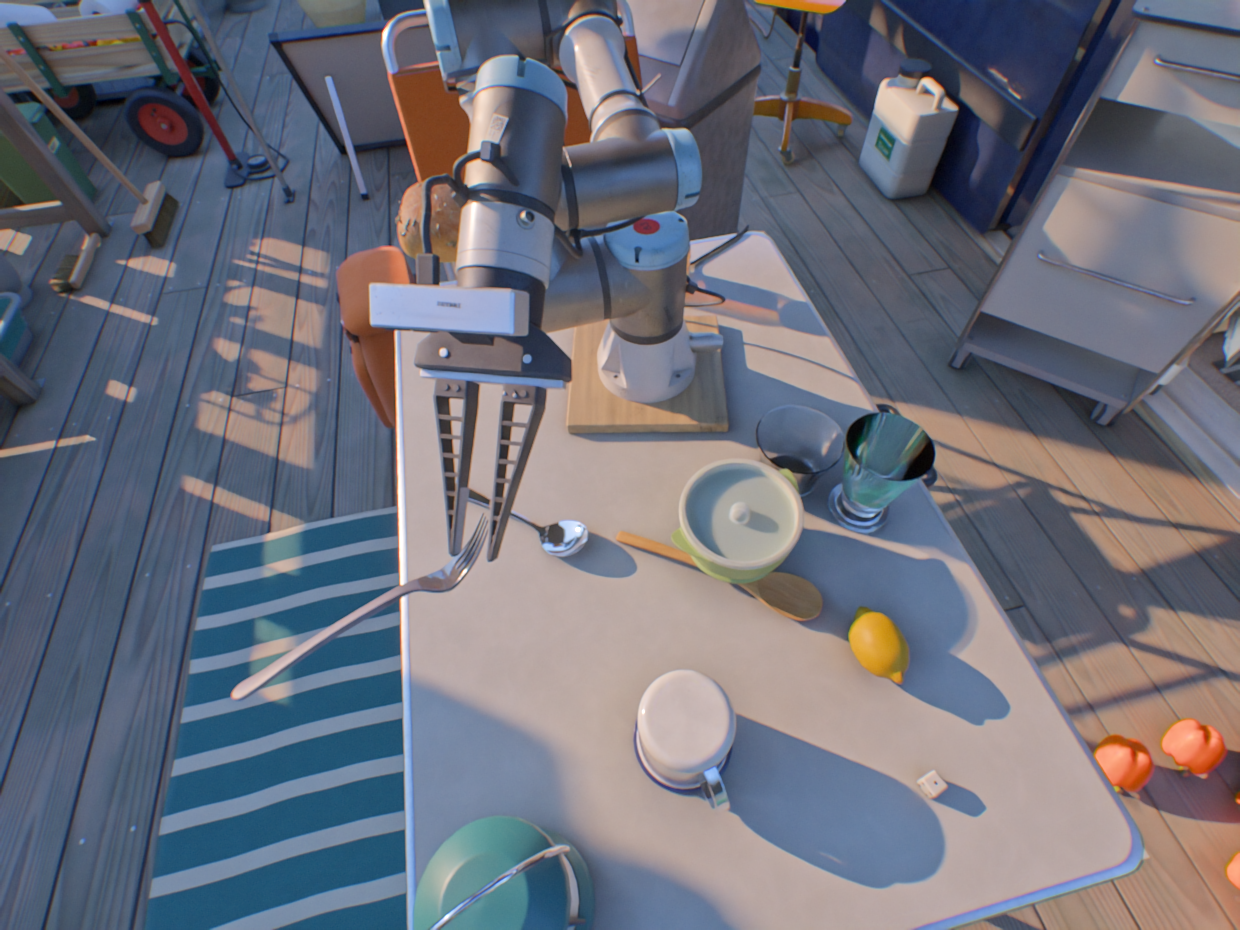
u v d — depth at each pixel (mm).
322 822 1144
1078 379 1579
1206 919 1030
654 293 662
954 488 1535
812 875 500
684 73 1341
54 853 1129
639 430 765
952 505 1507
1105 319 1427
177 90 2636
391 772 1190
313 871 1100
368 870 1098
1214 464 1554
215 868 1105
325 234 2234
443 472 425
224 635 1357
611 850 513
